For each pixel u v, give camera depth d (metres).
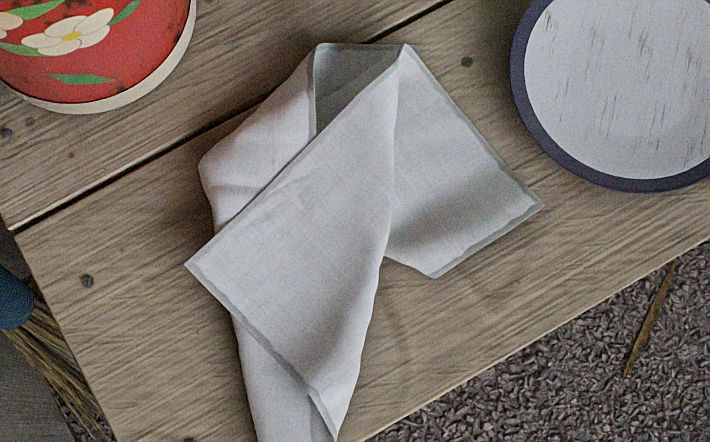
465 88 0.575
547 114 0.557
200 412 0.534
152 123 0.572
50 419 1.191
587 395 1.255
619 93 0.565
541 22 0.569
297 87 0.557
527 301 0.547
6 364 1.143
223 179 0.545
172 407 0.535
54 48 0.474
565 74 0.567
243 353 0.529
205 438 0.531
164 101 0.575
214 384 0.537
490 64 0.579
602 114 0.562
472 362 0.539
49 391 1.255
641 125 0.561
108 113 0.573
